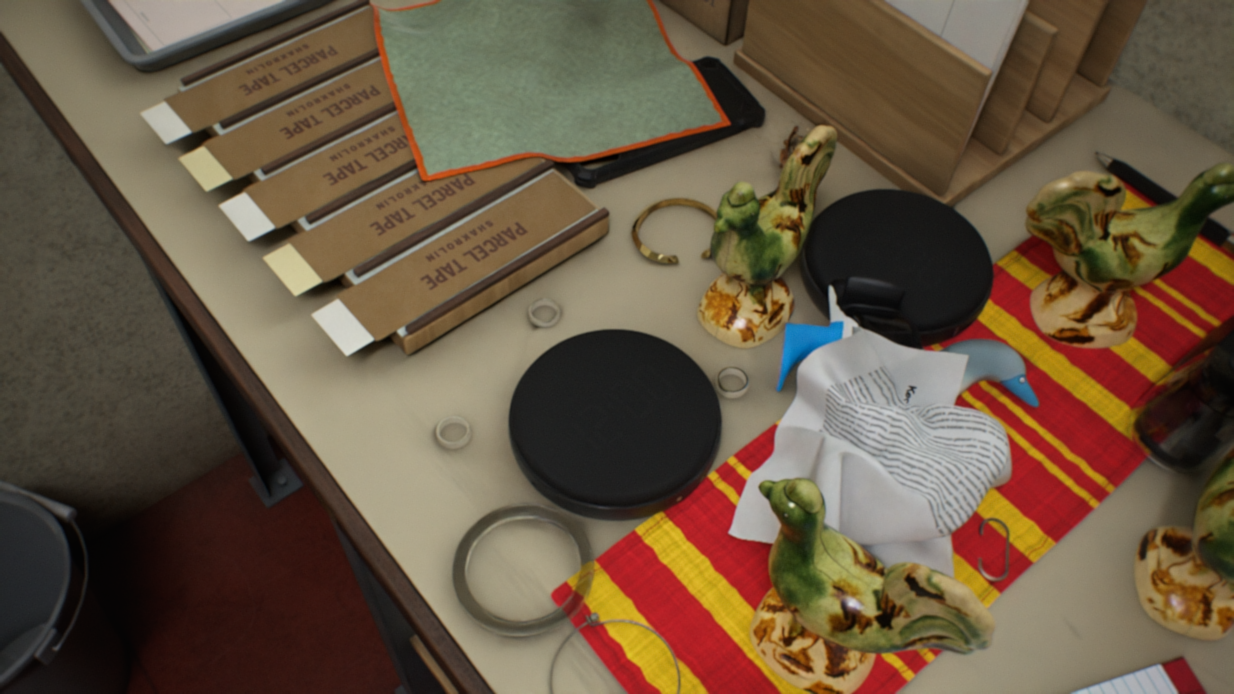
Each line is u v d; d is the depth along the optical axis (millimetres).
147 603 1430
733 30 865
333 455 636
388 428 648
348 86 796
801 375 633
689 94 814
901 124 749
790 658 552
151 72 838
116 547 1477
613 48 864
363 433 645
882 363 632
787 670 554
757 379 676
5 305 1138
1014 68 733
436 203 727
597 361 646
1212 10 788
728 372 676
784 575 503
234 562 1468
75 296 1191
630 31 873
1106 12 795
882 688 558
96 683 1260
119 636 1372
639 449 609
